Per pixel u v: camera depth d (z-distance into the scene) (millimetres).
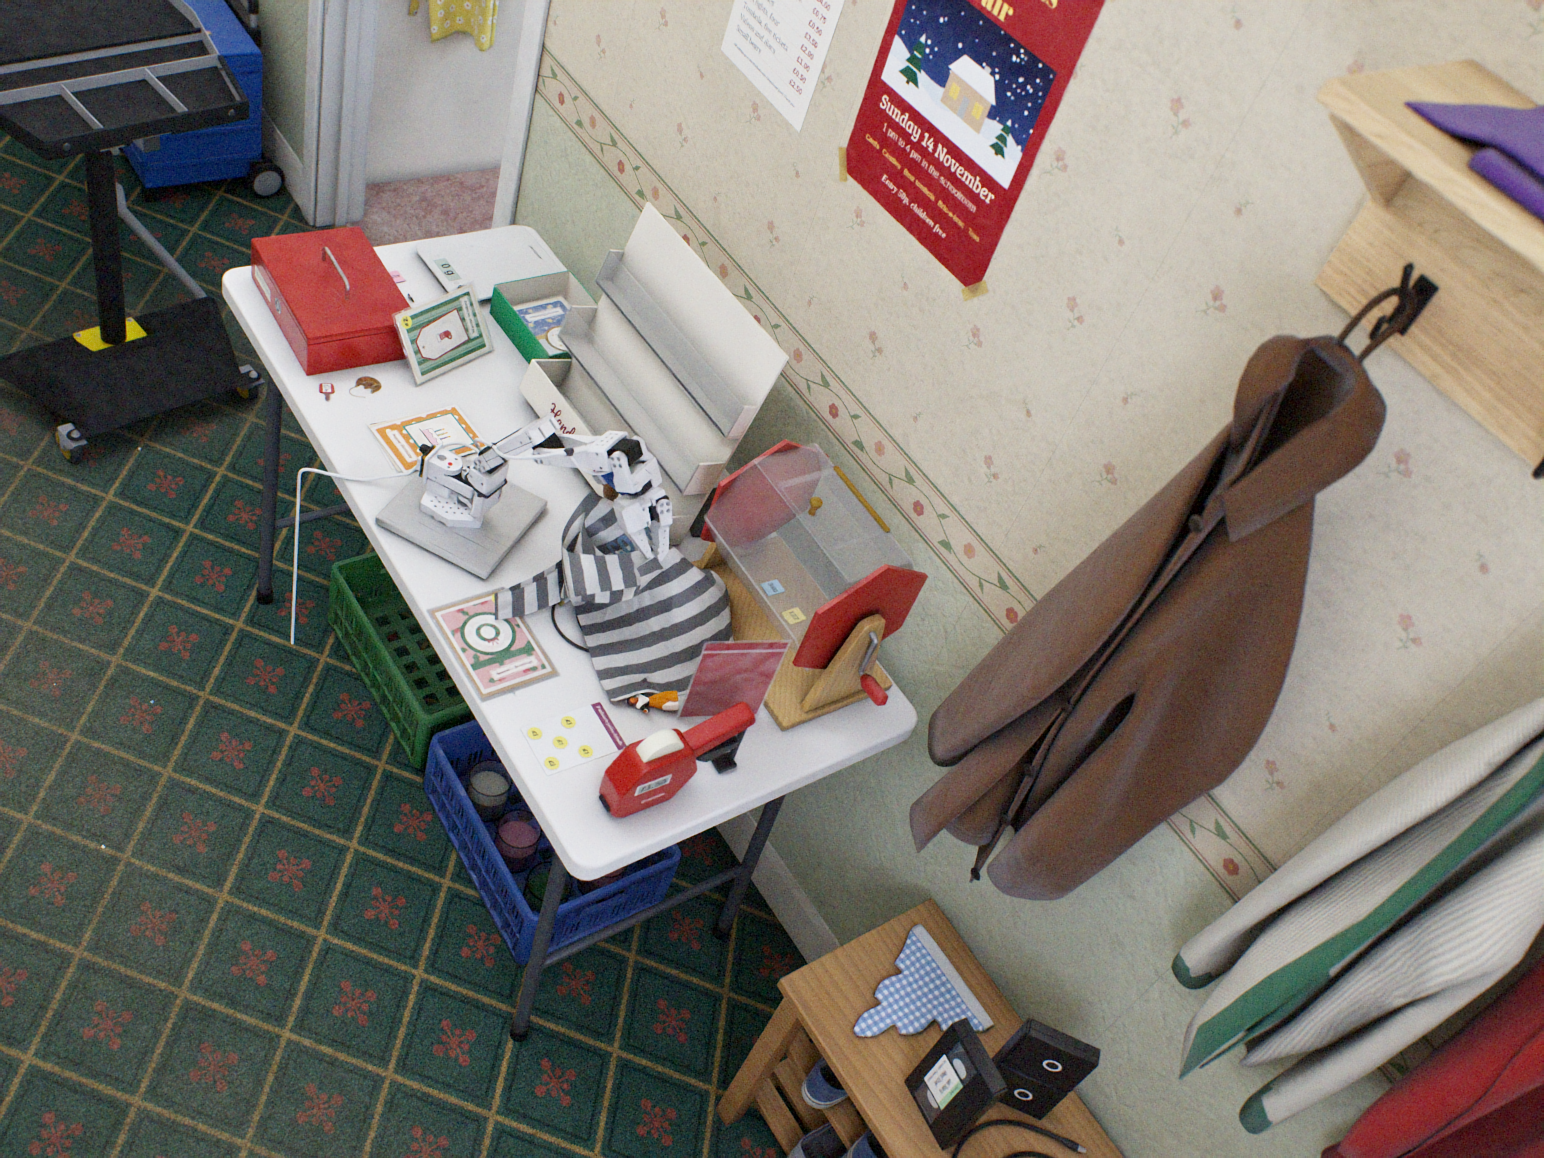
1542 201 1014
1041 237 1664
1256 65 1383
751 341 1974
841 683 1950
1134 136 1520
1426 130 1079
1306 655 1520
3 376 2867
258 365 3215
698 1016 2432
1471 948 1277
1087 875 1762
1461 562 1349
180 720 2555
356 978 2321
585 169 2458
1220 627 1504
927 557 1989
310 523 2943
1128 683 1549
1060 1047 1833
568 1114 2262
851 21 1825
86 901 2290
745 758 1896
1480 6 1202
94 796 2415
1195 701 1578
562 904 2318
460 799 2415
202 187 3591
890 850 2258
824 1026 1973
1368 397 1286
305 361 2152
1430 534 1367
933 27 1712
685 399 2082
